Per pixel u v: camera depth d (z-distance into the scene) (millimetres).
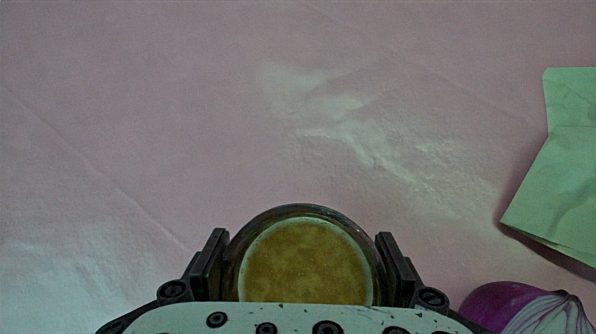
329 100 253
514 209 206
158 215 249
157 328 83
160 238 244
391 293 127
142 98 276
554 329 164
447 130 235
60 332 238
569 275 204
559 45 239
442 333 81
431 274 214
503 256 211
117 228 250
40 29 308
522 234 213
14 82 297
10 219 265
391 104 246
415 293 116
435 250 218
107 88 283
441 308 109
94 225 253
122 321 109
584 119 221
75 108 281
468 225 219
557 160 198
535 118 229
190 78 274
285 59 266
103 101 280
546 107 228
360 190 233
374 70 254
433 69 247
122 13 300
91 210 257
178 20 290
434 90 244
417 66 250
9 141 282
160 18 293
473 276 211
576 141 197
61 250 253
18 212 265
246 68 269
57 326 239
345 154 241
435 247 218
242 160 250
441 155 232
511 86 237
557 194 193
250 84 265
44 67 296
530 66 239
